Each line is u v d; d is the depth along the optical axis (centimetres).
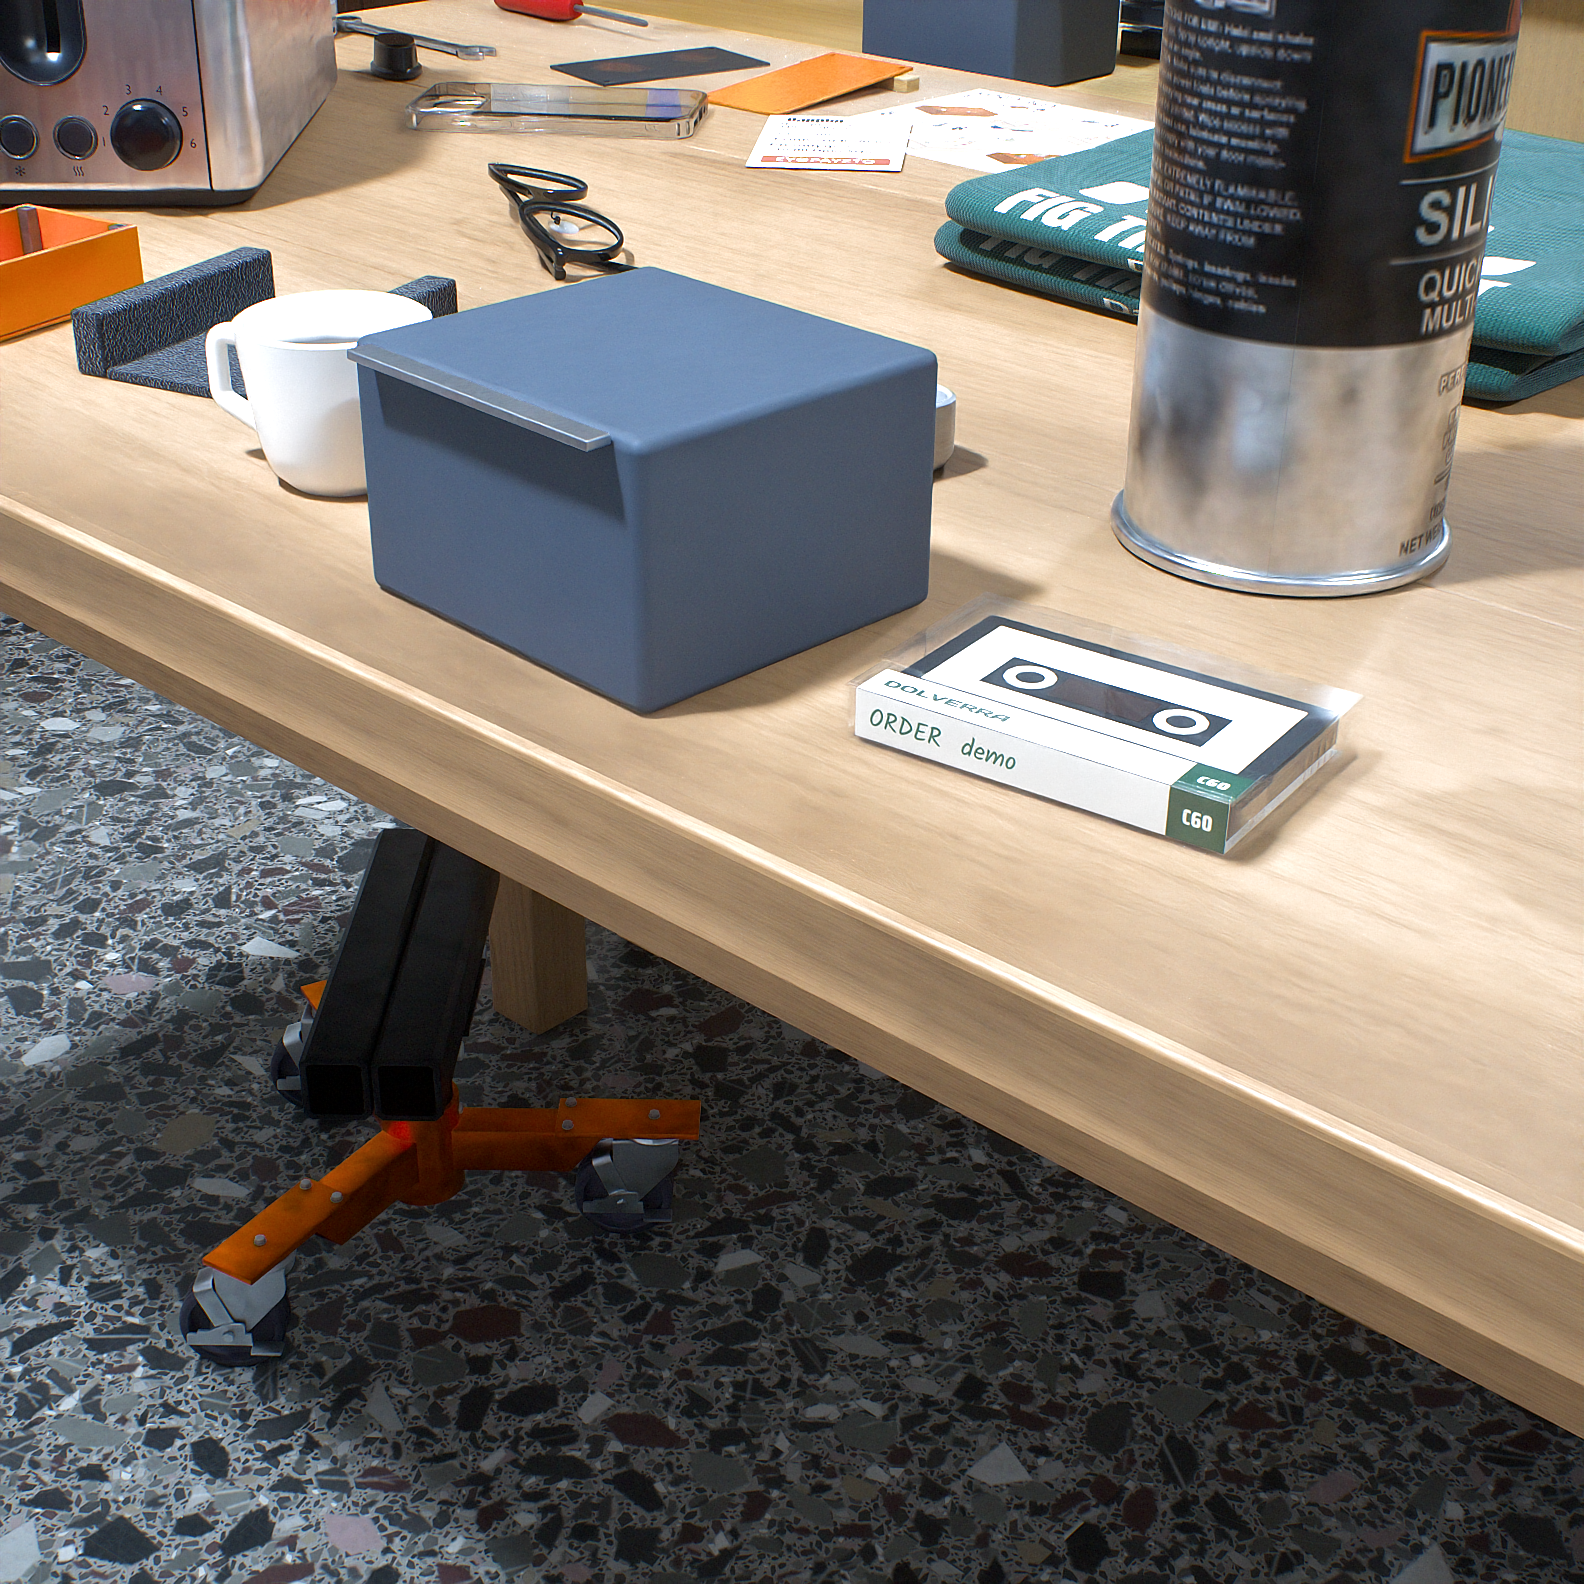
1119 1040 46.6
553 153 114.6
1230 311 63.2
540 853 58.3
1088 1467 142.4
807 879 51.8
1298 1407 147.2
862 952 51.1
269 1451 142.9
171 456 75.6
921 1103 175.9
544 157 113.9
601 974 191.5
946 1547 136.5
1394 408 63.9
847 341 62.5
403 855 160.5
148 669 81.3
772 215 104.2
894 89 128.7
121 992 188.4
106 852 208.7
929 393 62.1
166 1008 186.4
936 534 70.2
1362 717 59.3
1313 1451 143.8
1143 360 67.0
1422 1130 43.7
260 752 226.4
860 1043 61.6
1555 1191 42.1
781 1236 161.7
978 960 48.8
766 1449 143.5
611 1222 161.6
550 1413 146.1
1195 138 62.3
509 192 103.4
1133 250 87.6
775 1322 153.8
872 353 61.6
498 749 58.0
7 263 85.5
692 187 108.7
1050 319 90.3
